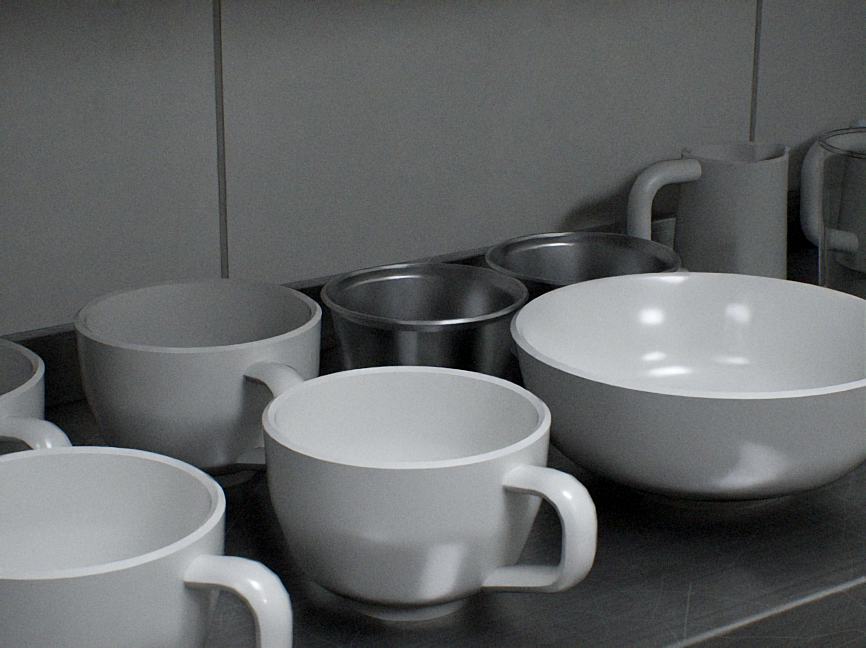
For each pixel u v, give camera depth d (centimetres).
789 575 58.3
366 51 78.5
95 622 45.2
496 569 54.1
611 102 87.0
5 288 71.7
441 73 81.0
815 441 59.1
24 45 69.7
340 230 80.0
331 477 52.0
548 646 53.7
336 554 53.0
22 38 69.5
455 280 77.1
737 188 82.6
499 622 55.2
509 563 54.6
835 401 58.5
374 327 70.8
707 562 59.2
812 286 69.1
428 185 82.1
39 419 56.1
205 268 76.6
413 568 52.7
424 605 53.9
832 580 58.0
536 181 85.6
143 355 61.1
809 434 58.8
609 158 87.8
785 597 56.8
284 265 78.8
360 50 78.3
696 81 89.8
